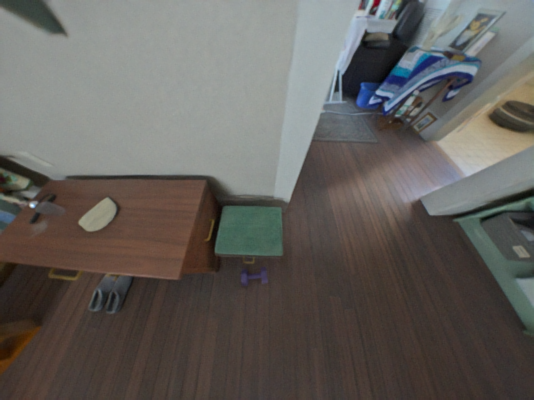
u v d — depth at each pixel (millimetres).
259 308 798
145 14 236
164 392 612
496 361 629
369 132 1662
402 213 1098
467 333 698
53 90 347
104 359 667
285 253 958
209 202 742
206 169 680
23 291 819
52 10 221
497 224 838
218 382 635
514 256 763
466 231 996
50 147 546
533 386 569
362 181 1273
